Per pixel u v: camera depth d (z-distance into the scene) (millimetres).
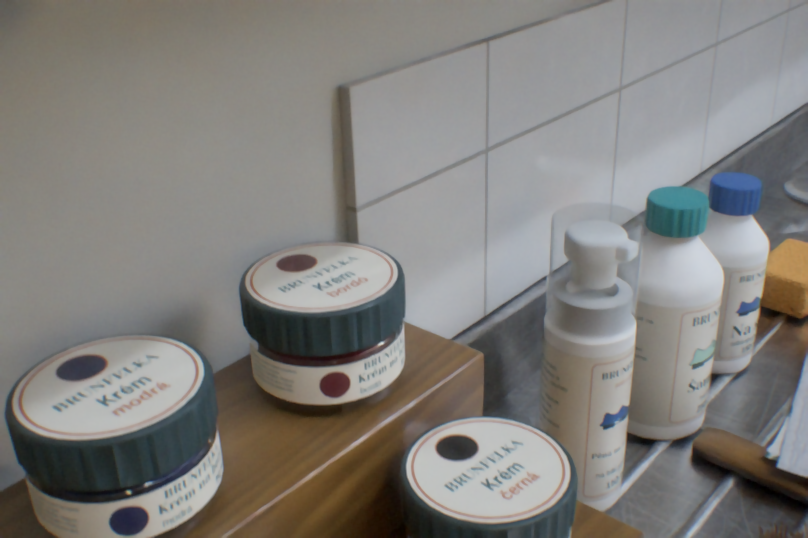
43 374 293
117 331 362
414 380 364
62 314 341
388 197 455
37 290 330
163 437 268
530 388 596
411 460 330
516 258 567
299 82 399
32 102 309
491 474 322
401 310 345
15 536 292
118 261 353
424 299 503
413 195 470
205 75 360
